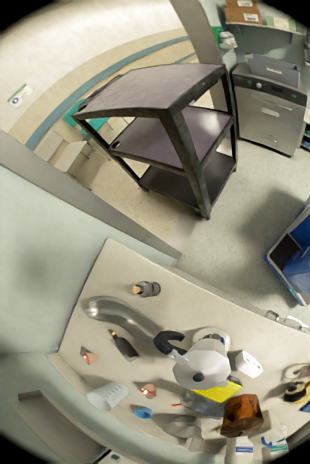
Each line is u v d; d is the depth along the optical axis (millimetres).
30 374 277
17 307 335
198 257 1308
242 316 340
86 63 1169
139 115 493
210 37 383
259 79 595
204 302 385
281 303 962
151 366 372
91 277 518
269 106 789
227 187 1369
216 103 1085
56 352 497
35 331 411
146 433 213
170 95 429
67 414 169
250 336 315
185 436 184
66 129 1708
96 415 250
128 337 422
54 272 439
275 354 266
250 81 660
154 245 896
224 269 1212
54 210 374
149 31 1188
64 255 454
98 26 637
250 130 1206
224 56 590
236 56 713
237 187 1336
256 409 154
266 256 983
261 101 793
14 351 317
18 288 333
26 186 281
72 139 1874
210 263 1263
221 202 1356
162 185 1364
